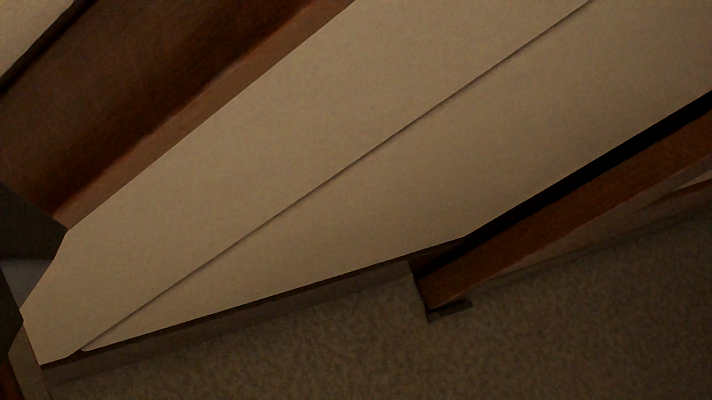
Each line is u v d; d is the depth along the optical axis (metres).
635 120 1.475
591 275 2.028
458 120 1.127
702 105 2.313
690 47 1.237
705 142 1.531
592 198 1.641
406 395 1.775
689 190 1.816
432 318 1.832
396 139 1.106
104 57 0.606
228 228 1.153
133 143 0.602
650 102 1.412
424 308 1.844
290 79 0.839
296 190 1.124
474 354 1.858
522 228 1.715
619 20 1.035
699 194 1.880
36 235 0.054
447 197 1.440
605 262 2.054
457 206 1.518
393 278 1.812
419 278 1.841
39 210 0.055
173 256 1.168
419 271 1.864
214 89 0.568
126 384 1.579
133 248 1.083
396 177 1.238
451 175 1.336
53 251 0.054
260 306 1.579
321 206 1.223
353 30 0.800
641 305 2.059
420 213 1.463
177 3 0.570
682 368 2.054
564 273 2.001
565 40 1.025
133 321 1.374
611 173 1.619
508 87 1.091
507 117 1.193
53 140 0.640
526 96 1.147
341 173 1.149
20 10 0.590
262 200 1.108
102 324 1.324
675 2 1.055
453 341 1.848
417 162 1.215
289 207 1.194
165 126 0.589
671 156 1.563
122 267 1.129
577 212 1.658
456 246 1.773
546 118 1.267
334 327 1.758
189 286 1.321
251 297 1.525
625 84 1.271
